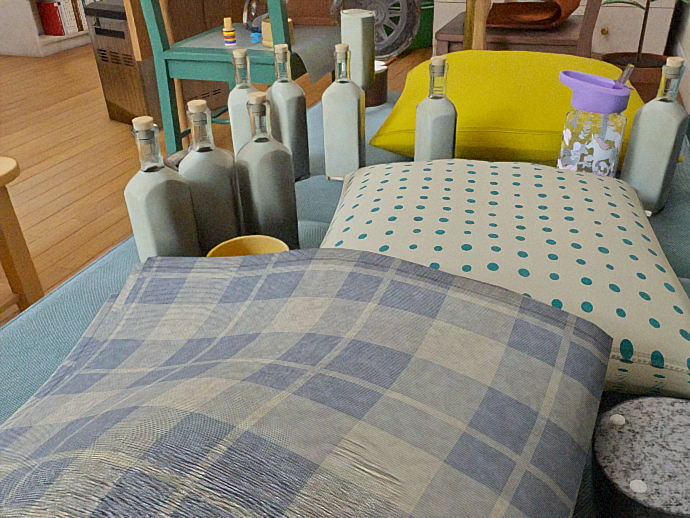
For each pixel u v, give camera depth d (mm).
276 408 299
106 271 666
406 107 857
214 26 2275
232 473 258
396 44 3480
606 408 468
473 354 352
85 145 2325
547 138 800
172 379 358
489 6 1531
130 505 243
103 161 2172
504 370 345
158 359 424
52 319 591
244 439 277
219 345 406
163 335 455
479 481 280
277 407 300
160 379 373
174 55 1610
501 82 857
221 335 420
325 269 431
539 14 1669
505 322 375
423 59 3424
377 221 538
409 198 567
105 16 2297
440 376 335
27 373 522
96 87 3086
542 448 310
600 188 591
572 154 714
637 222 544
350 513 250
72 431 328
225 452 268
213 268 492
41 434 358
